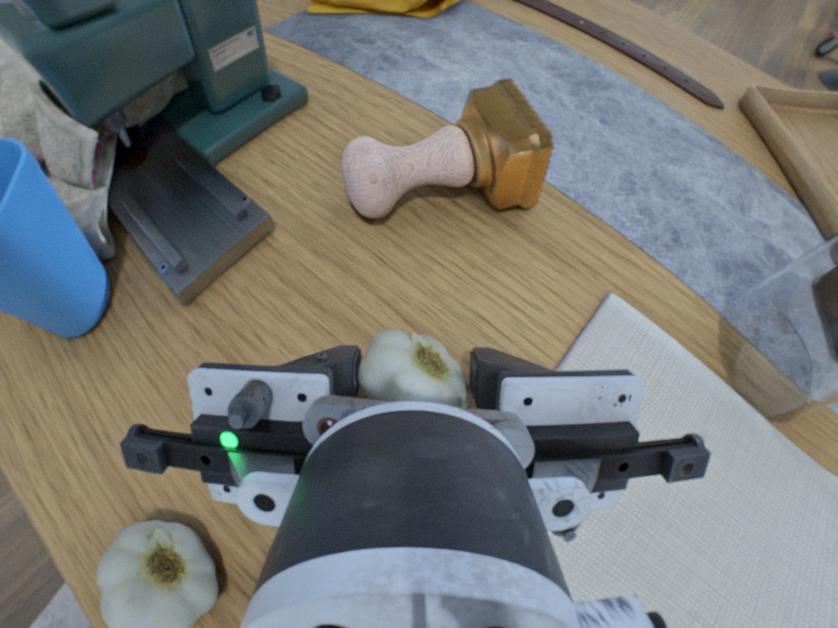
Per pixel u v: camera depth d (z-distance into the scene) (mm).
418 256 244
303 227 249
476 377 178
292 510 72
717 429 202
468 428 89
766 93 339
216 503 179
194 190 242
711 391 211
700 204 279
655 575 168
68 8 152
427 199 262
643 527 179
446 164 229
